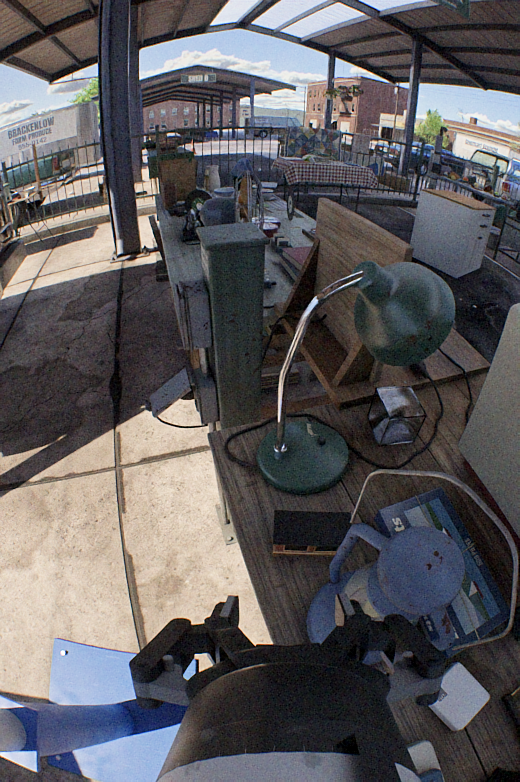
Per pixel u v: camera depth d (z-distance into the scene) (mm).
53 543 1160
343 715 63
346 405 694
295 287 875
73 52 5427
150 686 107
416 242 3337
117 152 2464
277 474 561
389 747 52
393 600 227
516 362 343
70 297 2601
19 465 1408
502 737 237
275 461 575
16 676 730
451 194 3043
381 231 568
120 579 1099
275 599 433
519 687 285
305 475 557
